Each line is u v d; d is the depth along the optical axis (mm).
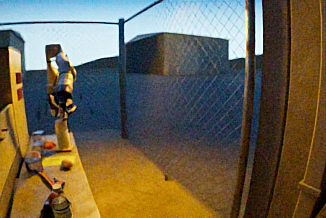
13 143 1064
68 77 880
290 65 942
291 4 859
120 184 1966
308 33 813
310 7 776
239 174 1227
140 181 2032
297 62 888
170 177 2111
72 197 863
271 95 1051
